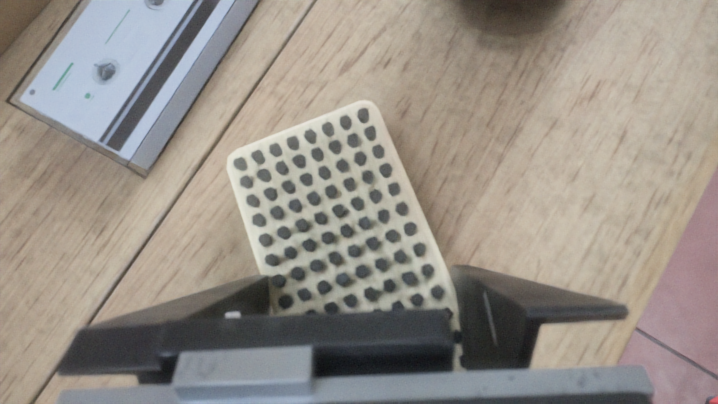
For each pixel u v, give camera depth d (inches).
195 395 3.54
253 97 9.63
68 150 9.76
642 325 34.62
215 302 5.12
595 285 8.12
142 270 8.99
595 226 8.35
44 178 9.67
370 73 9.50
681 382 33.51
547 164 8.70
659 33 9.09
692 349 33.93
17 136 9.96
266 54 9.84
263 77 9.88
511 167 8.75
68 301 8.99
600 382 3.55
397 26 9.69
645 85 8.87
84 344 3.99
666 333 34.34
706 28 9.02
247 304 6.39
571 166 8.65
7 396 8.68
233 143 9.43
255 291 6.84
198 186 9.29
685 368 33.69
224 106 9.65
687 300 34.73
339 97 9.44
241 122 9.52
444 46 9.48
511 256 8.37
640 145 8.61
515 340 4.35
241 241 8.93
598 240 8.29
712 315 34.33
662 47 9.02
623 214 8.35
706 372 33.68
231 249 8.91
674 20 9.12
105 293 8.98
